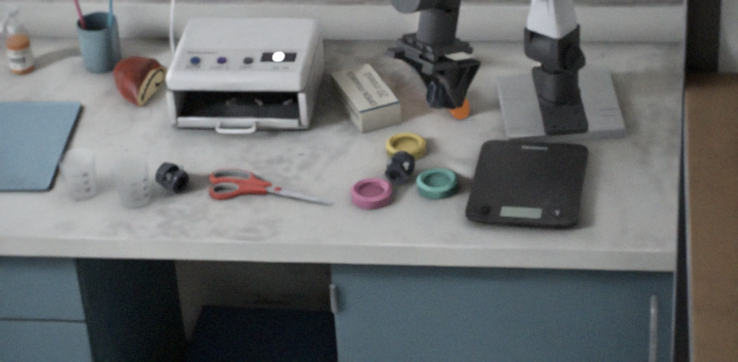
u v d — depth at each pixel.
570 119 3.082
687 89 1.838
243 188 3.006
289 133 3.150
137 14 3.408
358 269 2.952
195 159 3.102
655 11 3.282
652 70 3.244
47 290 3.049
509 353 3.010
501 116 3.154
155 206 2.999
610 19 3.301
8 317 3.091
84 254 2.959
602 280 2.909
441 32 2.774
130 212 2.990
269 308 3.603
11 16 3.301
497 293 2.946
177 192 3.022
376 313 2.997
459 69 2.815
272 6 3.366
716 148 1.752
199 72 3.122
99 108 3.249
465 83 2.837
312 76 3.173
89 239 2.942
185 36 3.222
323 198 2.977
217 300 3.782
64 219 2.985
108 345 3.209
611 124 3.081
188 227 2.947
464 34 3.352
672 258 2.832
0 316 3.092
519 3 3.318
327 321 3.561
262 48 3.173
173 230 2.943
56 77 3.342
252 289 3.756
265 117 3.160
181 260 3.737
